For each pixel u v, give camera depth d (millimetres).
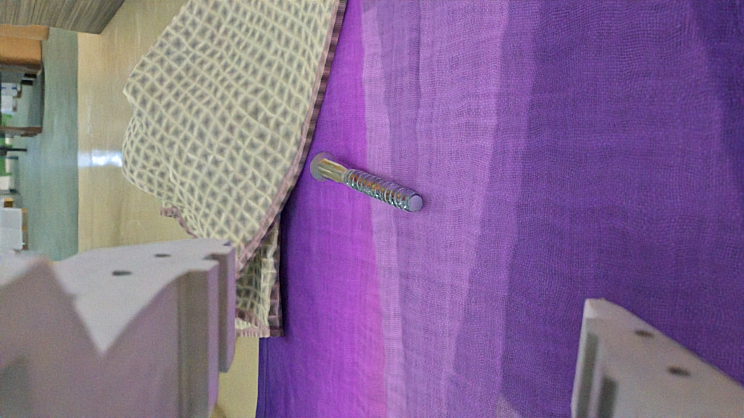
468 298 149
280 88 228
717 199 98
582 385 64
